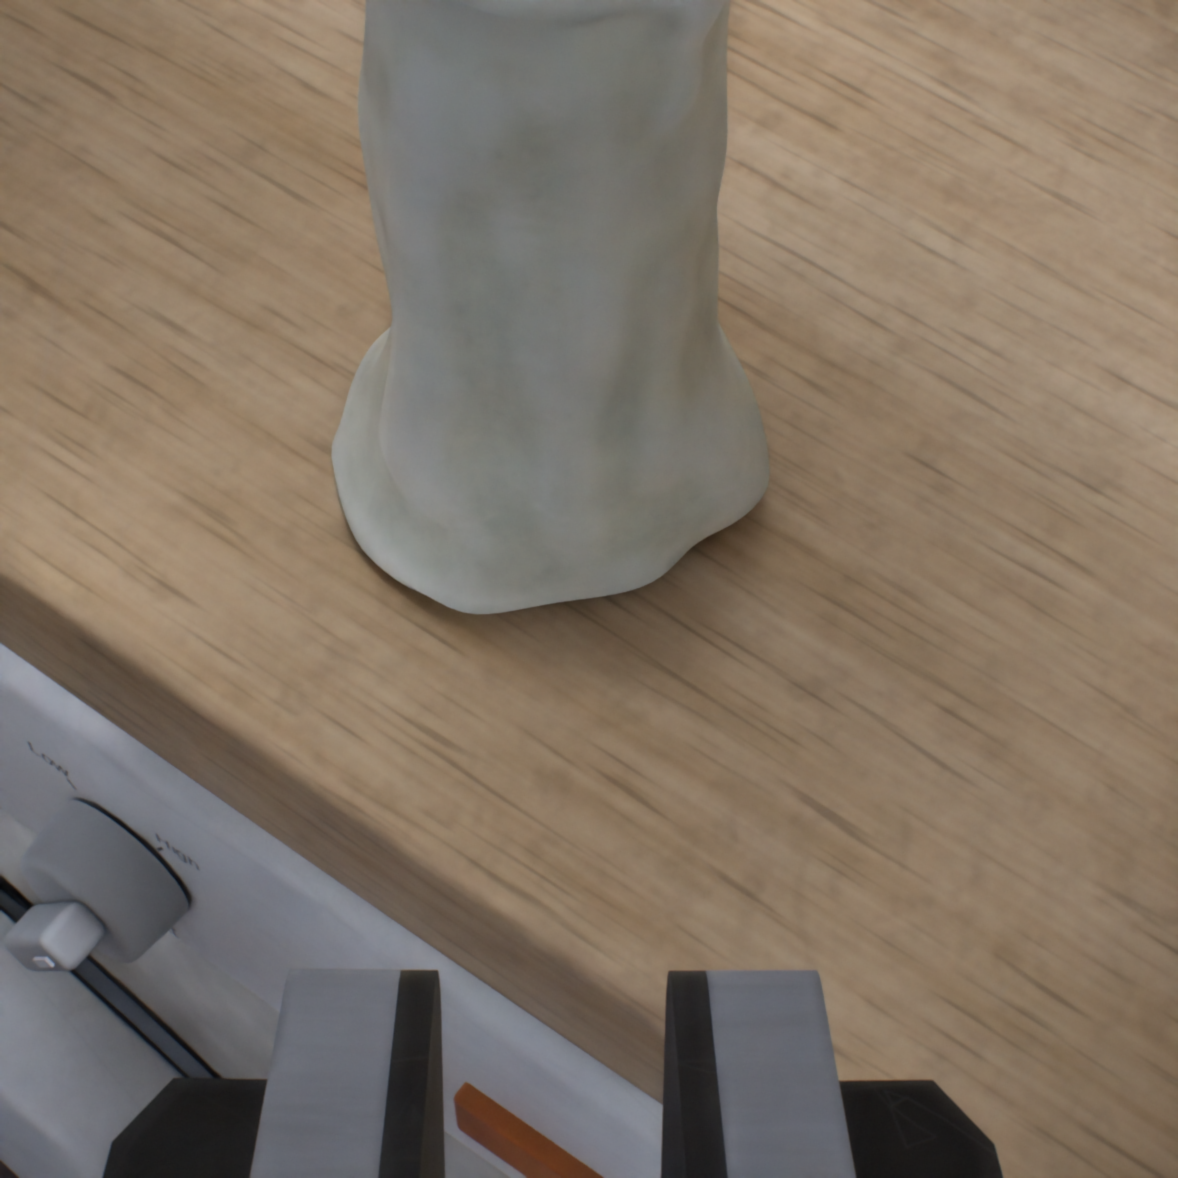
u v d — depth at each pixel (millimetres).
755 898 320
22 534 351
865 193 383
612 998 317
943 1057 308
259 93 395
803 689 336
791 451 357
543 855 323
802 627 342
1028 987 313
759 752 331
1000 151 388
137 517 352
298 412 361
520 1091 408
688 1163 97
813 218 380
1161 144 389
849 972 314
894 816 326
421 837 325
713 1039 105
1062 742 332
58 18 405
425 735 333
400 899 342
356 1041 105
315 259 377
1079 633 341
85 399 363
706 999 108
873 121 391
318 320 370
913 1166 103
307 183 385
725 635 341
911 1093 108
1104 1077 306
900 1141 105
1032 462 356
